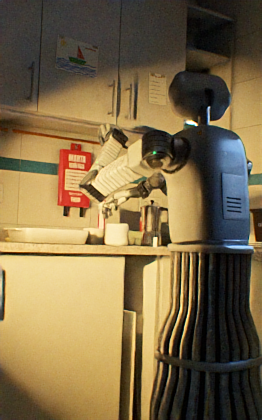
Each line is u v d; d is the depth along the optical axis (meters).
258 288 2.086
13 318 2.034
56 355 2.128
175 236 1.727
